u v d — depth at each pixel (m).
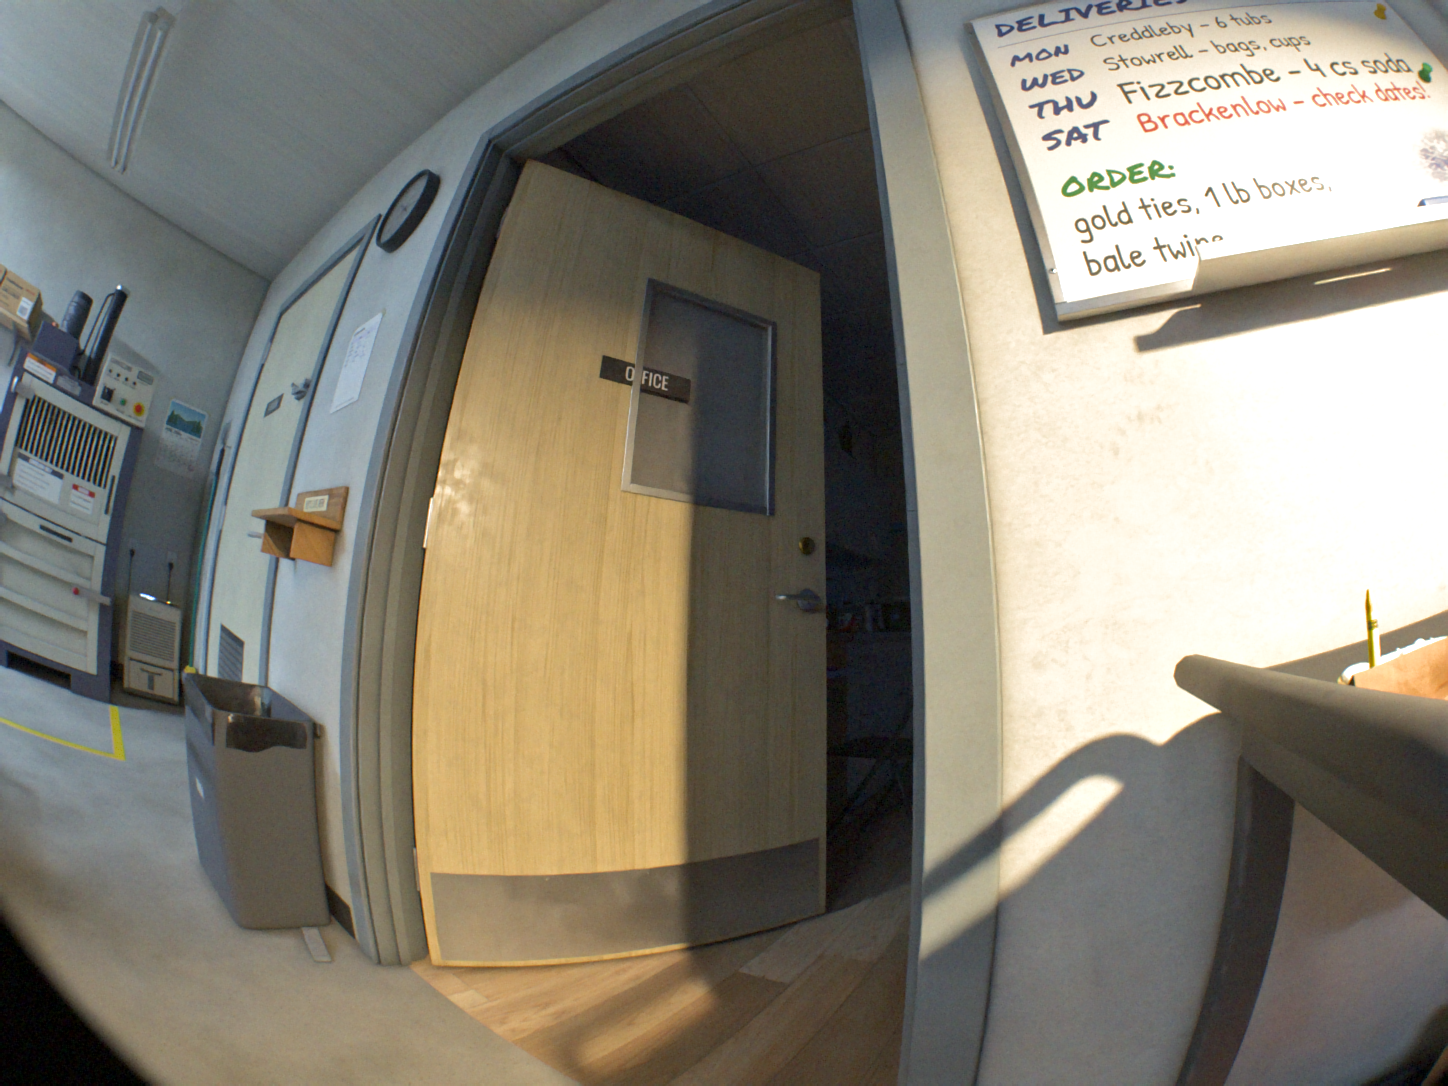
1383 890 0.180
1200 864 0.304
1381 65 0.432
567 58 1.478
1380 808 0.101
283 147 1.882
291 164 1.988
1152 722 0.385
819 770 1.413
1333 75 0.470
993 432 0.555
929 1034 0.306
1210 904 0.278
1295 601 0.362
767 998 0.784
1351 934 0.174
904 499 4.956
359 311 1.506
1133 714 0.396
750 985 0.838
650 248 1.688
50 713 0.592
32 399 0.993
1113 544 0.463
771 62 1.842
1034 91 0.670
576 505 1.308
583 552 1.278
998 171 0.666
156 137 1.539
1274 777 0.221
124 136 1.270
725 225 2.679
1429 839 0.063
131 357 1.853
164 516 1.942
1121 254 0.543
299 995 0.345
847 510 3.515
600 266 1.564
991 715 0.440
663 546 1.404
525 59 1.691
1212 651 0.385
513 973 0.733
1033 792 0.405
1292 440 0.412
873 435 5.317
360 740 0.818
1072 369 0.540
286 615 1.132
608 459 1.397
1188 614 0.408
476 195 1.392
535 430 1.307
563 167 2.185
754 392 1.765
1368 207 0.414
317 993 0.382
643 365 1.568
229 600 1.468
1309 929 0.207
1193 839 0.319
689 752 1.236
